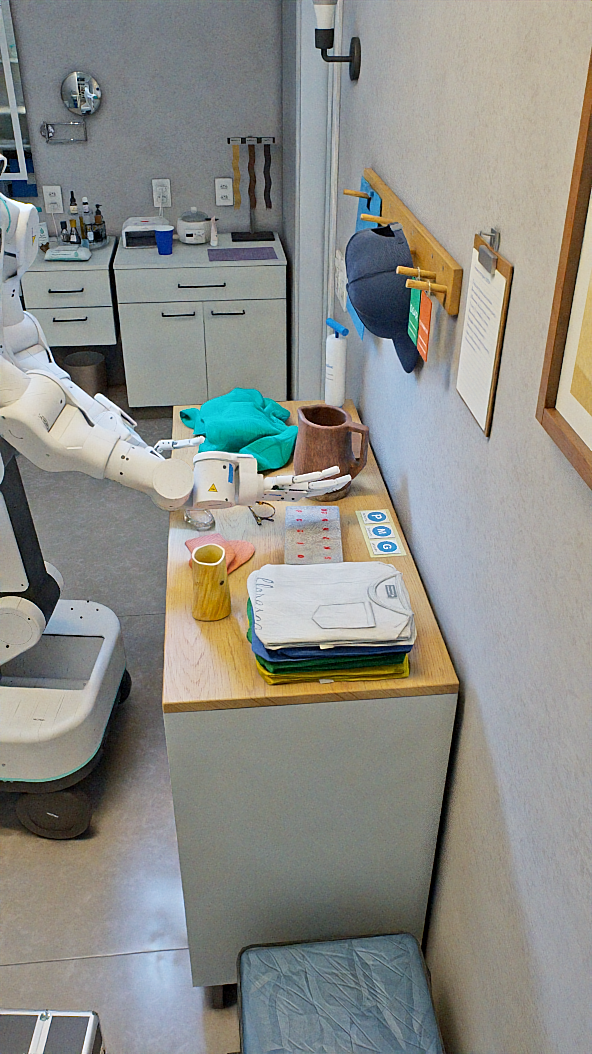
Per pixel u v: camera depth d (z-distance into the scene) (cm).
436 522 150.8
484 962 135.1
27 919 197.1
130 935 193.9
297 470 180.3
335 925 168.1
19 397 150.7
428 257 140.8
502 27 106.2
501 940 125.7
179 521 175.3
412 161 154.7
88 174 394.5
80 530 333.7
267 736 138.0
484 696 127.9
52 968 187.4
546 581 101.1
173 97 380.9
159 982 184.9
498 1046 129.9
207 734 136.4
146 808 223.3
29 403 150.4
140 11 362.1
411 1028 141.7
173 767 139.7
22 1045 155.2
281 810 148.1
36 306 376.2
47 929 195.0
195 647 142.8
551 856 104.1
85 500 352.6
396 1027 141.5
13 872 207.3
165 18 364.4
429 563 157.4
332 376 213.0
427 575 159.4
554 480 97.2
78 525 336.7
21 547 191.3
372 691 134.9
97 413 190.9
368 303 146.8
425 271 136.3
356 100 206.0
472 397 123.6
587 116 78.2
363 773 145.0
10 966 187.8
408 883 163.0
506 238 108.6
